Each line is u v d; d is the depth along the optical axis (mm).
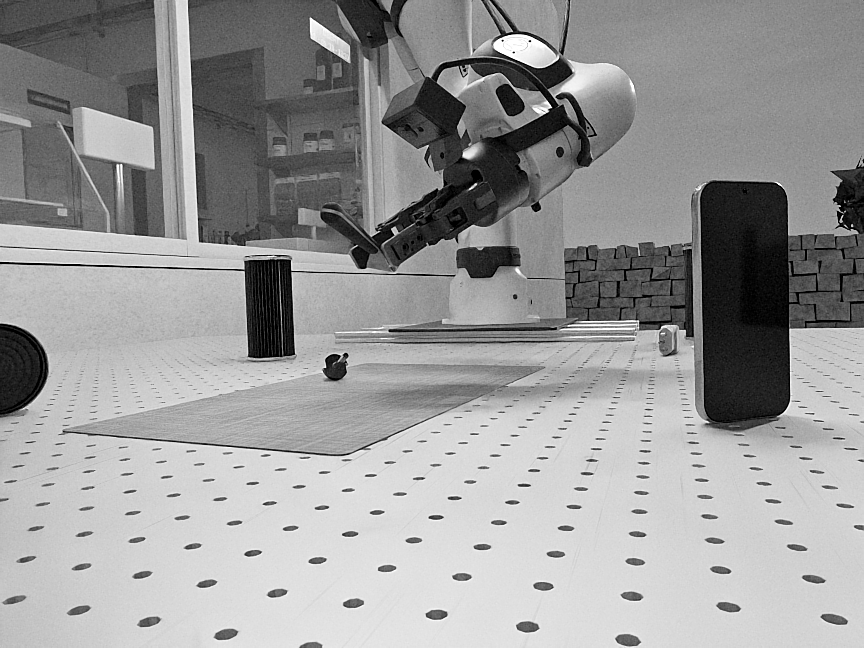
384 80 2817
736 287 419
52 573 220
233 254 1945
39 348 557
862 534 231
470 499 284
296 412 504
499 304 1193
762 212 425
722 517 252
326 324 2290
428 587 201
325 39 2486
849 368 654
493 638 170
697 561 213
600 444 374
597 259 11491
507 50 689
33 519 277
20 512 287
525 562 216
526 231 5148
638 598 192
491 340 1129
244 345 1253
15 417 531
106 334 1426
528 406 503
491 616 181
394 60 2867
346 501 287
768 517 250
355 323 2489
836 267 10191
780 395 433
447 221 555
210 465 357
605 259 11439
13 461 381
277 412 506
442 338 1158
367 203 2784
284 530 257
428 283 3193
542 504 274
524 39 702
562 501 277
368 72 2797
